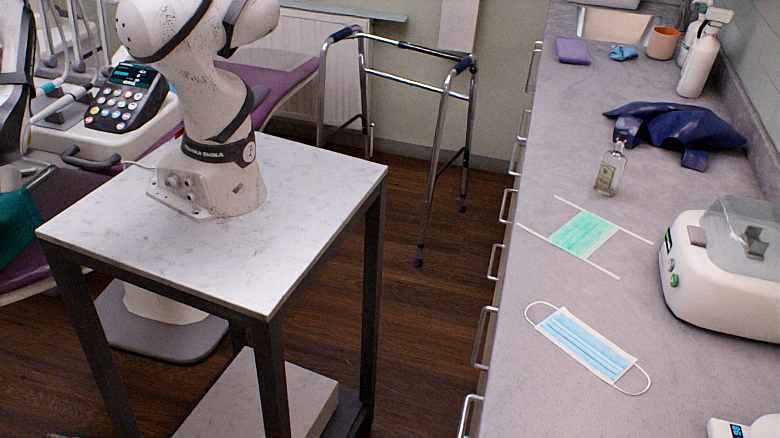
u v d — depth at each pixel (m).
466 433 1.755
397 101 2.852
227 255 0.962
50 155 1.953
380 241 1.300
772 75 1.333
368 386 1.602
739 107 1.448
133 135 1.247
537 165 1.275
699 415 0.782
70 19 1.354
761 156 1.264
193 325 1.998
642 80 1.671
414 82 2.347
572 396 0.797
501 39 2.543
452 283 2.273
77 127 1.257
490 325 1.678
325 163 1.201
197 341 1.944
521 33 2.506
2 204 1.136
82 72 1.412
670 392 0.810
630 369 0.839
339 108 2.855
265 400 1.000
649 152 1.342
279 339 0.925
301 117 2.941
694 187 1.232
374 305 1.407
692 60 1.536
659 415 0.779
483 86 2.689
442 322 2.108
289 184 1.135
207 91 0.906
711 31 1.507
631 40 2.227
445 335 2.060
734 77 1.537
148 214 1.040
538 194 1.185
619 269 1.012
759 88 1.391
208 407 1.500
